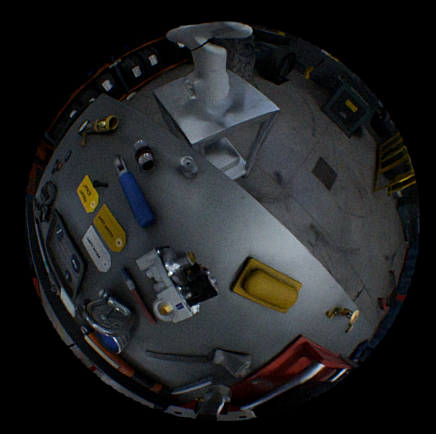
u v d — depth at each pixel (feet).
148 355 0.775
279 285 0.758
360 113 2.933
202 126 1.471
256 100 1.553
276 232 0.930
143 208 0.819
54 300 0.647
